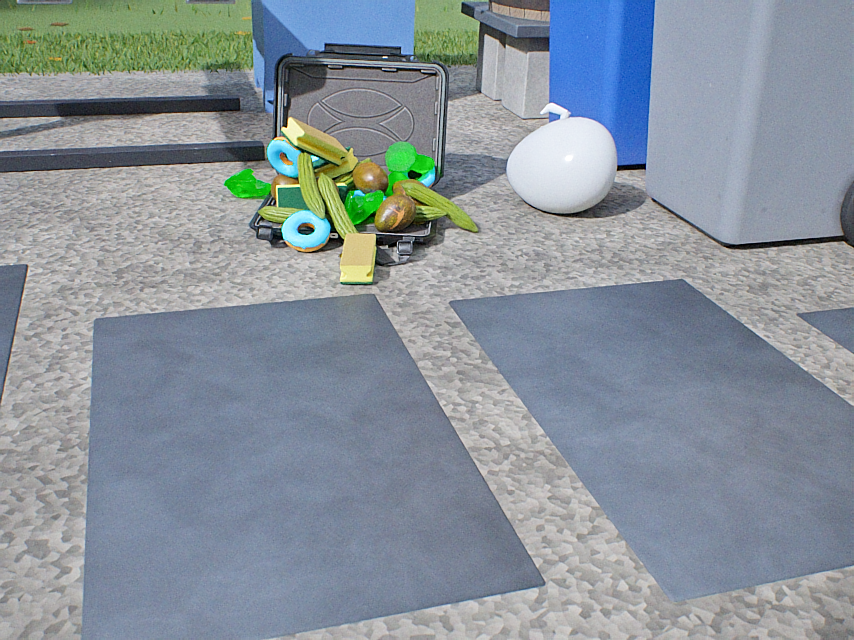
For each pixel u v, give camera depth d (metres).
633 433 1.322
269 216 1.979
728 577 1.057
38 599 0.989
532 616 0.996
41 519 1.107
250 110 2.950
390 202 1.934
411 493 1.175
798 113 1.863
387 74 2.173
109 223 2.001
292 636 0.956
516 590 1.030
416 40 4.158
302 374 1.436
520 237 2.024
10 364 1.437
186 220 2.036
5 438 1.256
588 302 1.720
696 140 2.008
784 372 1.505
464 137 2.758
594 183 2.052
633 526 1.133
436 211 1.998
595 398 1.406
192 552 1.059
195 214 2.072
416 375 1.448
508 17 2.941
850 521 1.159
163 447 1.244
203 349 1.496
